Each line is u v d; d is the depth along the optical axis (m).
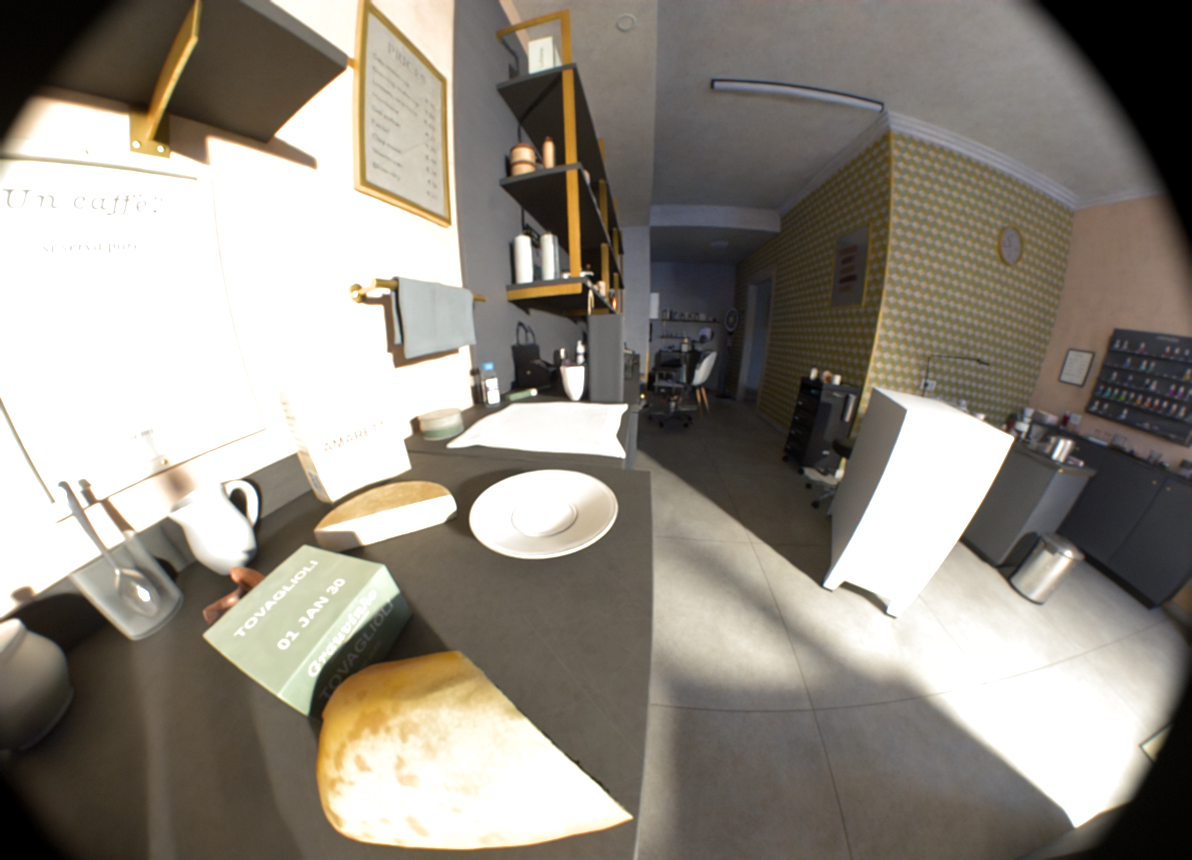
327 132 0.216
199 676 0.083
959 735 0.311
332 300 0.327
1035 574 0.497
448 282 0.588
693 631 0.950
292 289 0.263
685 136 1.493
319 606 0.108
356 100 0.220
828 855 0.236
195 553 0.138
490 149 0.584
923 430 0.604
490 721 0.070
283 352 0.272
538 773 0.061
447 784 0.056
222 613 0.120
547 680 0.125
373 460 0.318
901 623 0.739
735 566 1.236
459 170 0.499
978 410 1.263
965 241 0.844
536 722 0.105
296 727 0.082
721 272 4.391
